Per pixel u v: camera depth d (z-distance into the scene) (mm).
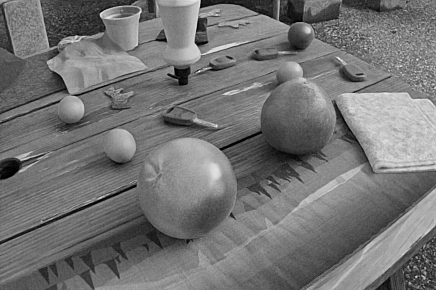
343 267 408
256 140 593
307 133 511
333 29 2871
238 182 520
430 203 477
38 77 774
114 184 522
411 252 435
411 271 1181
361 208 476
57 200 497
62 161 561
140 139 601
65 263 415
